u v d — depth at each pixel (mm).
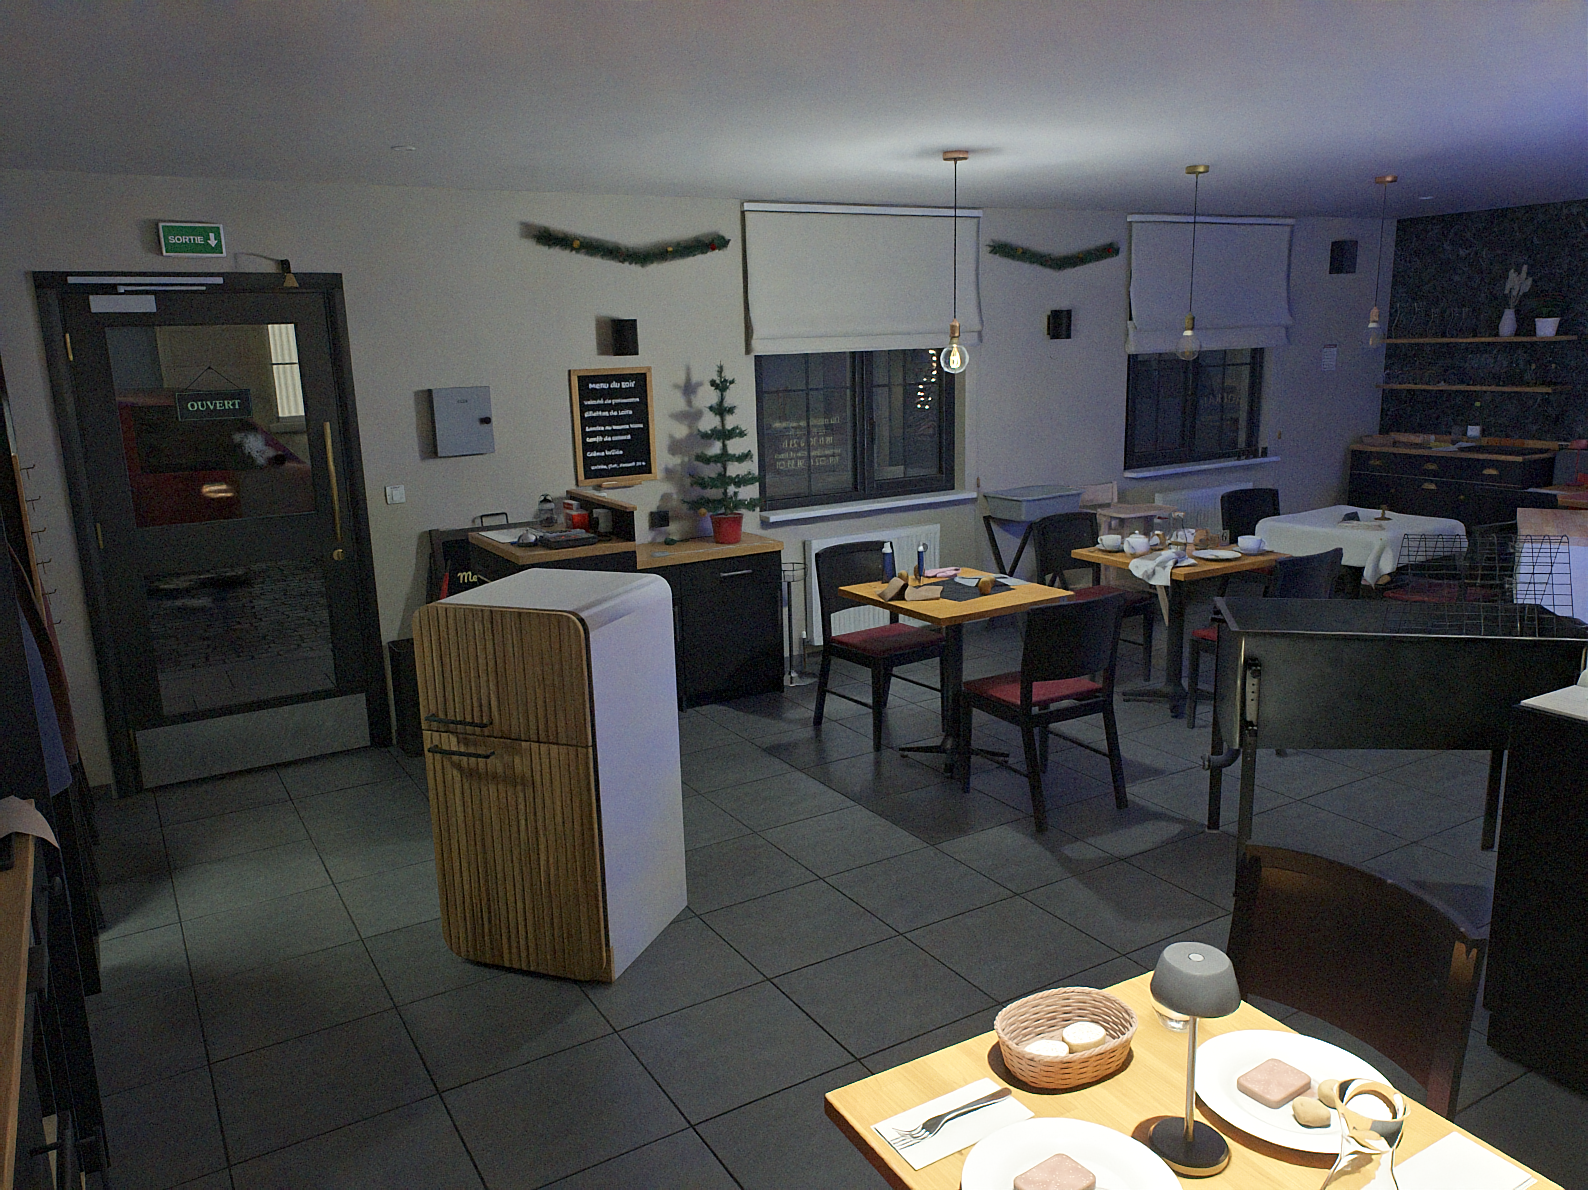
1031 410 7165
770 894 3938
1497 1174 1517
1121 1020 1798
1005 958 3500
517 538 4708
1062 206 6828
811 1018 3226
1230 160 5096
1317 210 7667
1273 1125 1604
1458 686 3583
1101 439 7502
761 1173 2640
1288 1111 1633
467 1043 3159
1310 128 4309
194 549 4956
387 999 3383
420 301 5246
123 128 3659
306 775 5161
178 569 4942
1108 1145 1555
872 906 3836
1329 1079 1657
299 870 4231
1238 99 3687
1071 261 7052
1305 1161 1551
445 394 5304
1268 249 7911
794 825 4481
